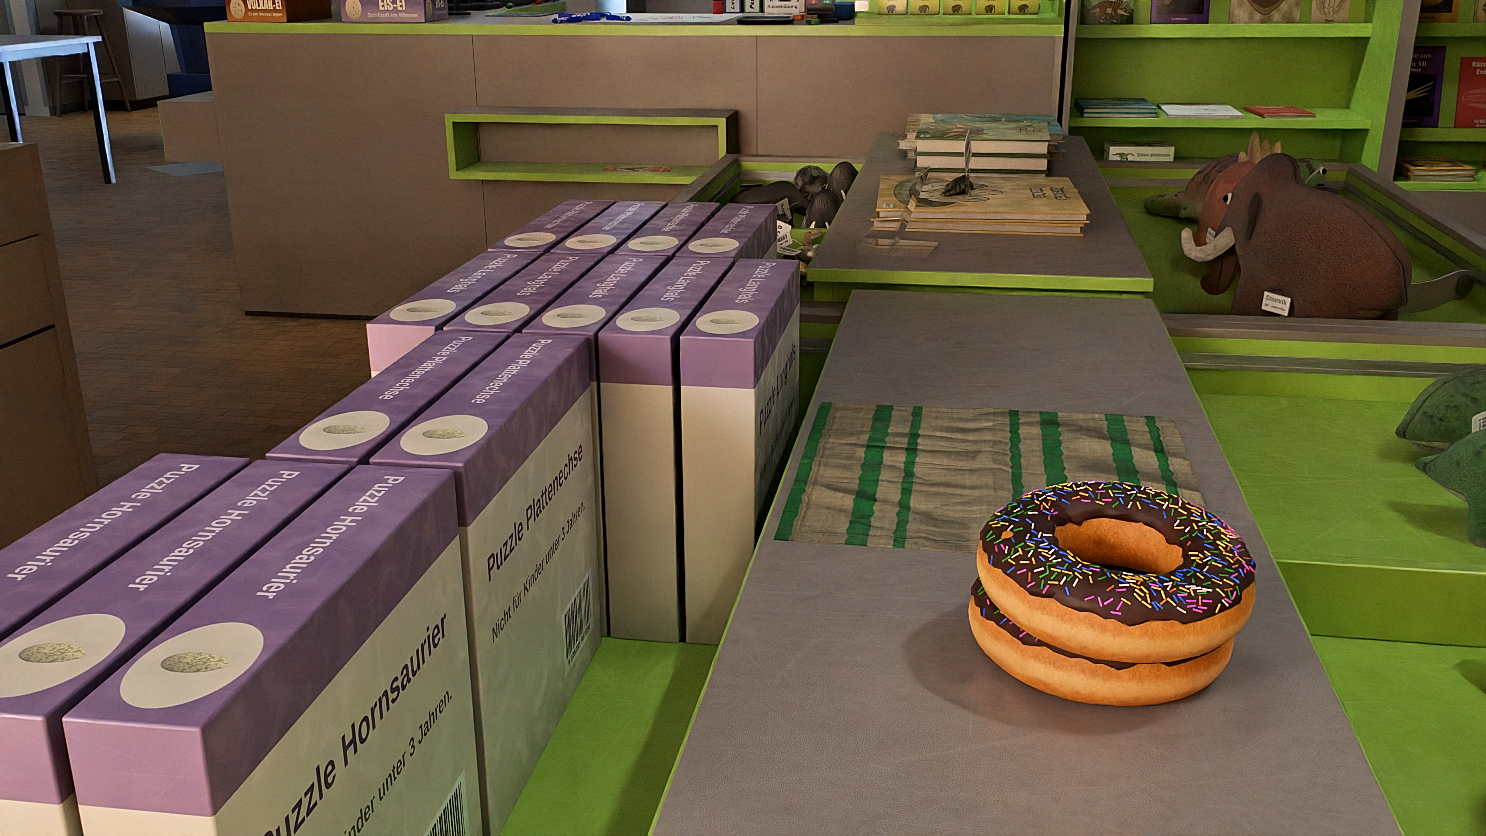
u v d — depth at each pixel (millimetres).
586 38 4161
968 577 637
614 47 4156
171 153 4522
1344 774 486
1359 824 459
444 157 4364
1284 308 1204
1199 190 1741
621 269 902
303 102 4385
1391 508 894
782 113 4133
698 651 802
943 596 618
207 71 8647
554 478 699
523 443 645
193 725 379
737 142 4182
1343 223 1169
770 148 4174
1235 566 511
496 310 804
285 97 4390
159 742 381
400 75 4300
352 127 4384
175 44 8649
